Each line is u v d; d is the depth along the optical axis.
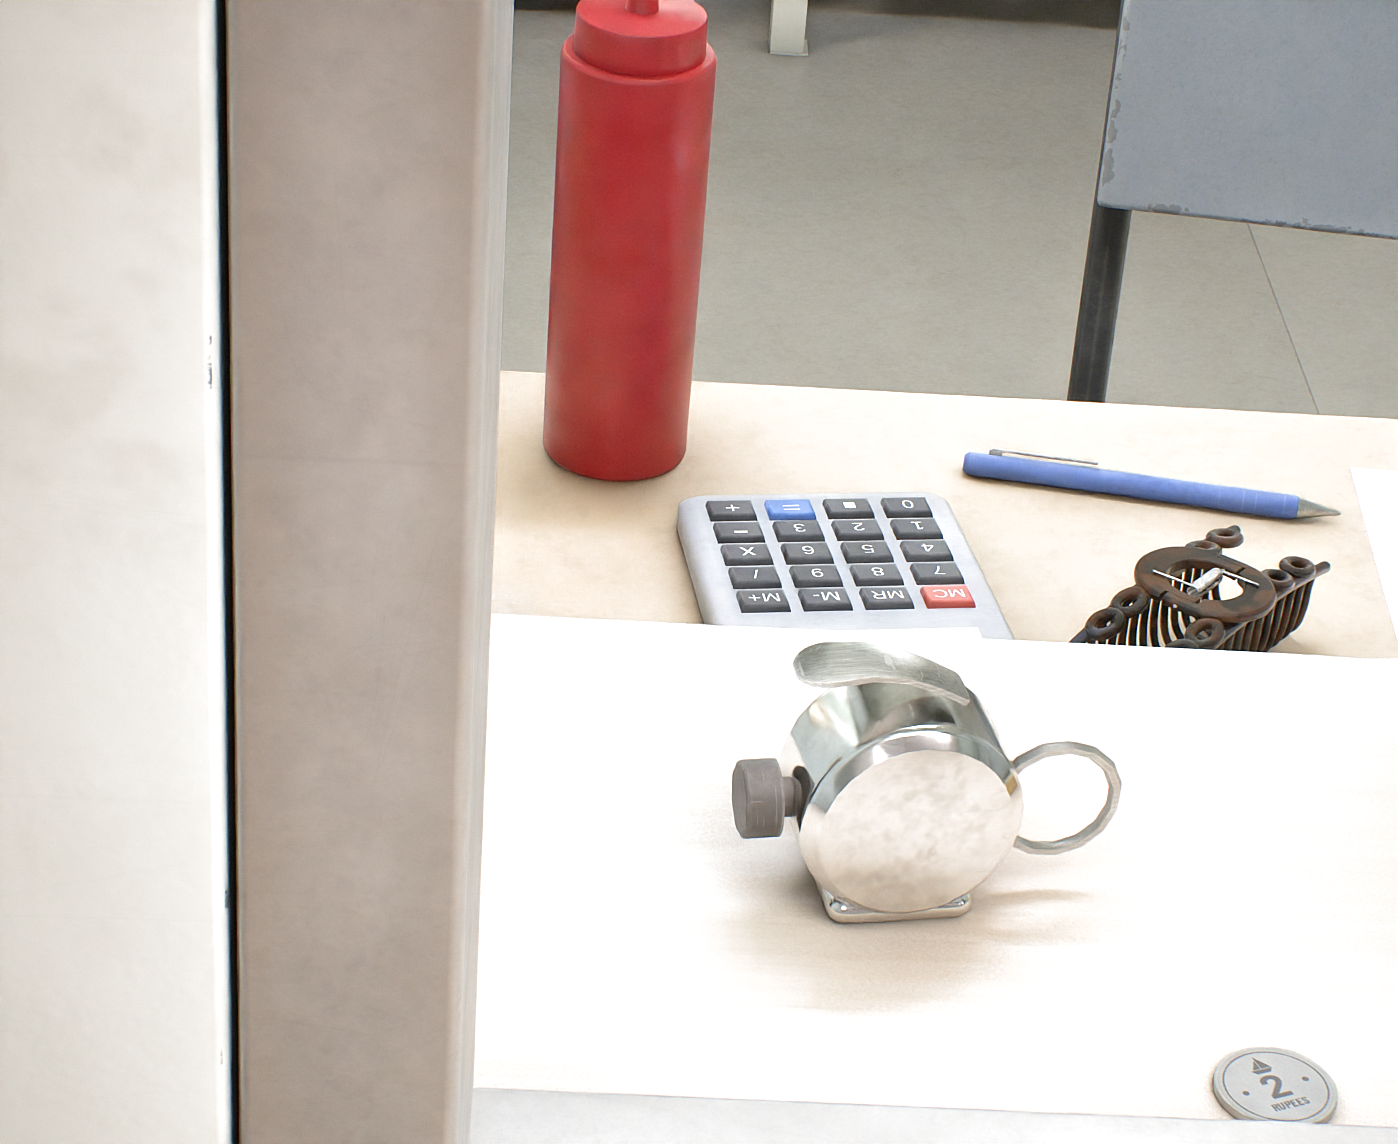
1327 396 2.934
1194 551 1.090
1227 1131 0.538
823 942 0.624
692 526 1.132
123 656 0.396
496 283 0.418
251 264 0.369
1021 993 0.615
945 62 3.580
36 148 0.361
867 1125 0.533
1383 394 2.945
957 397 1.260
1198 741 0.695
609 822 0.654
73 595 0.392
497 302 0.428
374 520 0.387
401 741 0.403
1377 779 0.687
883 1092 0.587
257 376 0.376
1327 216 1.771
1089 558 1.158
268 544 0.388
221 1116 0.435
